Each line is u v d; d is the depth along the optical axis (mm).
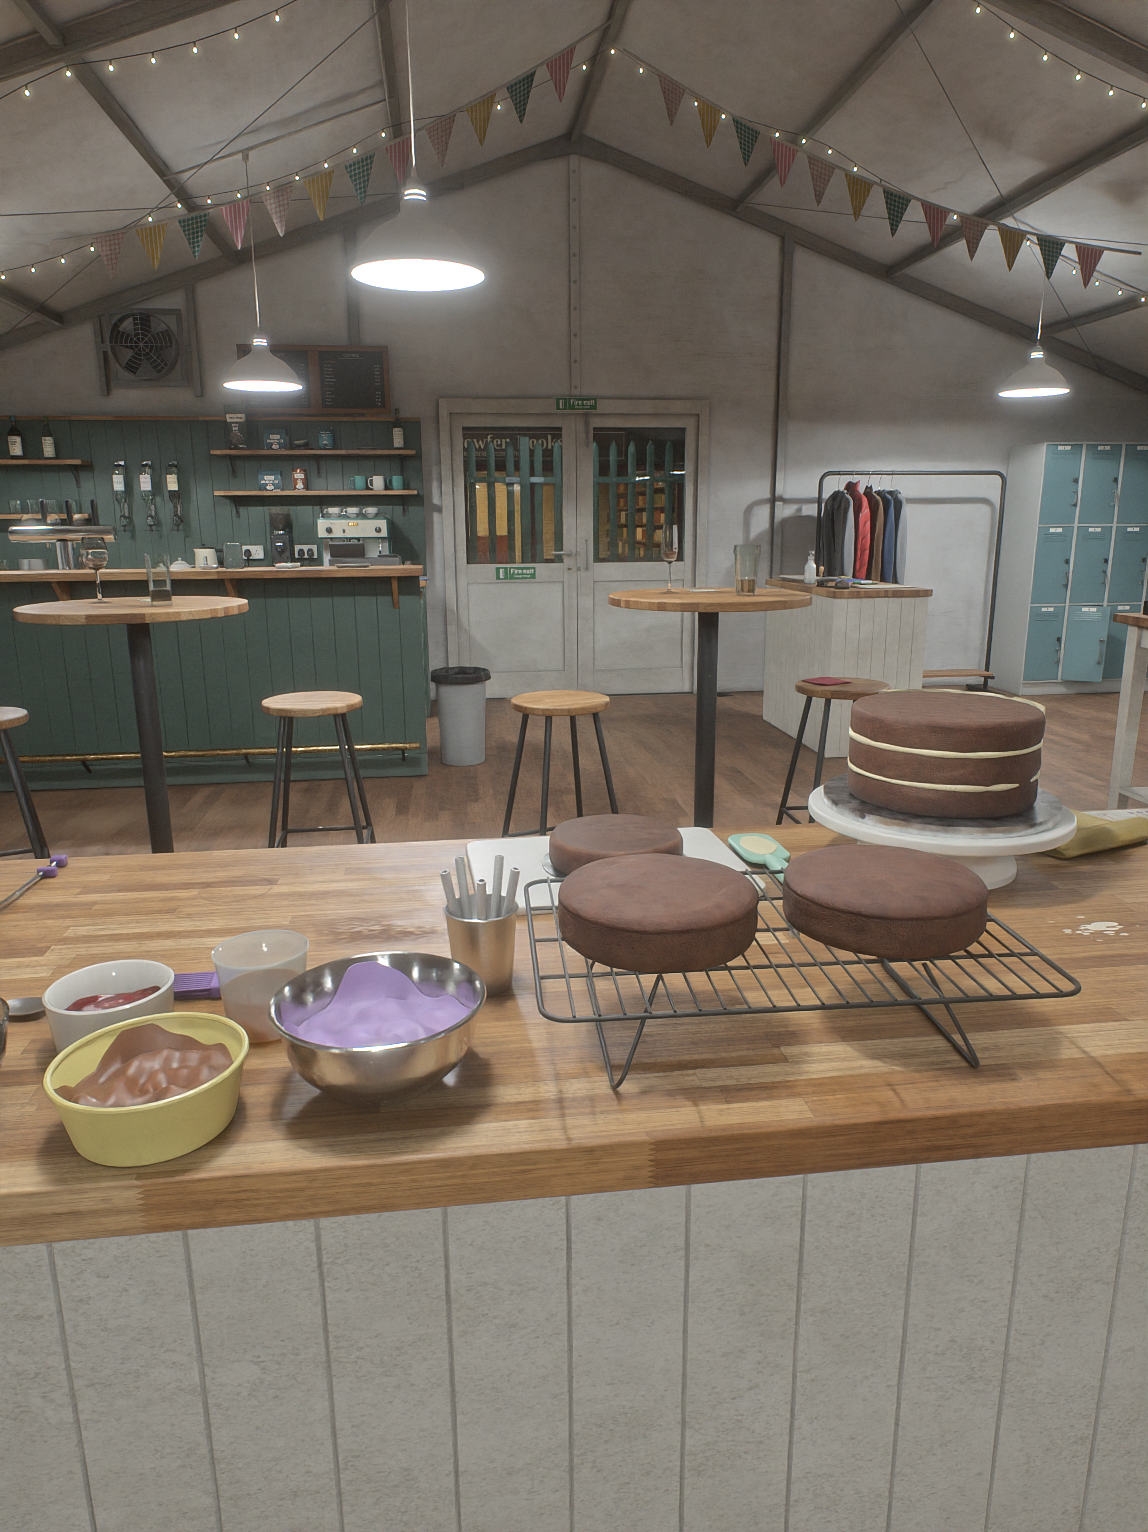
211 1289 633
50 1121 657
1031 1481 761
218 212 5769
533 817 4494
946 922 695
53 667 4891
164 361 6503
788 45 4819
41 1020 790
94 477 6651
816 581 6059
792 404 7238
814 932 727
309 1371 657
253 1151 624
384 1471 683
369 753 5189
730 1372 701
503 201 6684
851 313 7137
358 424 6780
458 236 2854
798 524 7453
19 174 4469
